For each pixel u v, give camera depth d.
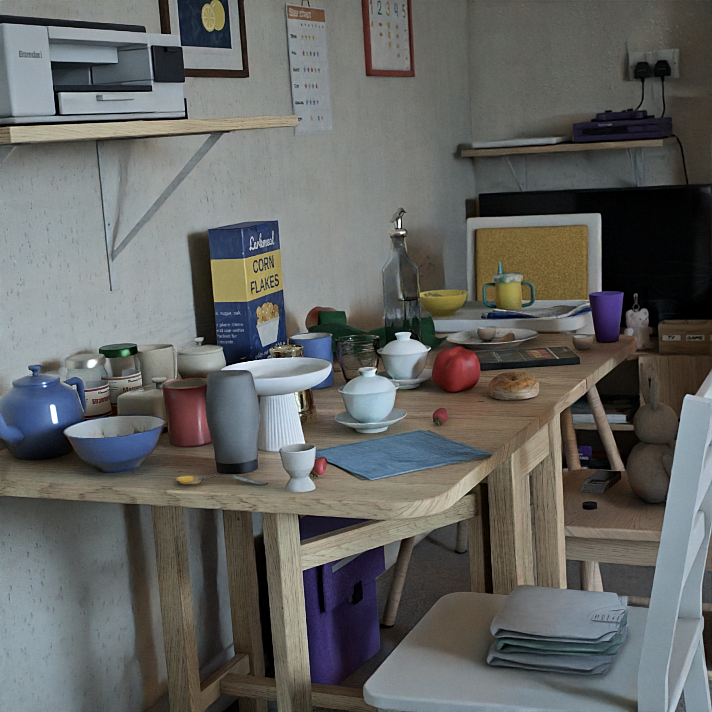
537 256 3.425
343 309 3.426
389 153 3.699
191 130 2.050
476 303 3.286
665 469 2.532
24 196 2.231
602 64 4.142
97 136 1.823
